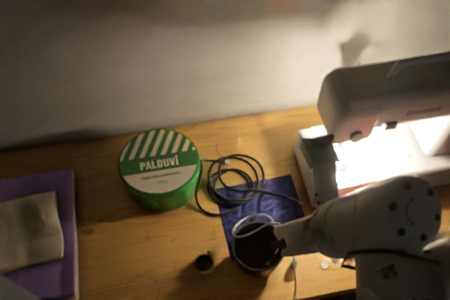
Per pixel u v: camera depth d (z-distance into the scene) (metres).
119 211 0.897
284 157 0.966
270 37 0.826
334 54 0.901
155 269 0.842
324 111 0.739
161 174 0.850
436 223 0.339
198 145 0.976
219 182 0.933
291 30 0.821
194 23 0.762
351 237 0.377
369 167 0.854
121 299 0.814
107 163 0.950
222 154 0.966
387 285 0.334
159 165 0.859
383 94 0.681
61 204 0.869
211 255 0.857
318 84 0.976
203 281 0.833
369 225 0.341
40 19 0.695
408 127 0.901
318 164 0.450
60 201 0.872
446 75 0.701
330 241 0.421
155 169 0.854
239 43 0.823
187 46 0.805
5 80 0.790
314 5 0.780
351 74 0.698
